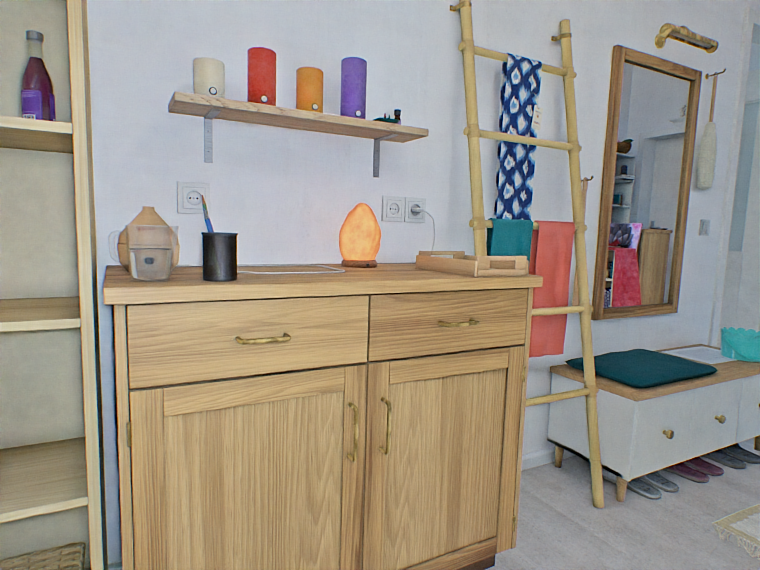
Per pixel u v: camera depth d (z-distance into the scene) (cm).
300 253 150.5
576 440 197.7
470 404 127.8
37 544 123.8
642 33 212.8
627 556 153.4
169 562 95.5
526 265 131.9
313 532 110.0
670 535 164.9
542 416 211.1
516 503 139.7
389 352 113.3
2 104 110.4
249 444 100.5
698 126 240.1
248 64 128.4
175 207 132.1
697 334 261.4
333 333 105.9
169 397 91.4
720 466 216.1
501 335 129.4
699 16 230.3
